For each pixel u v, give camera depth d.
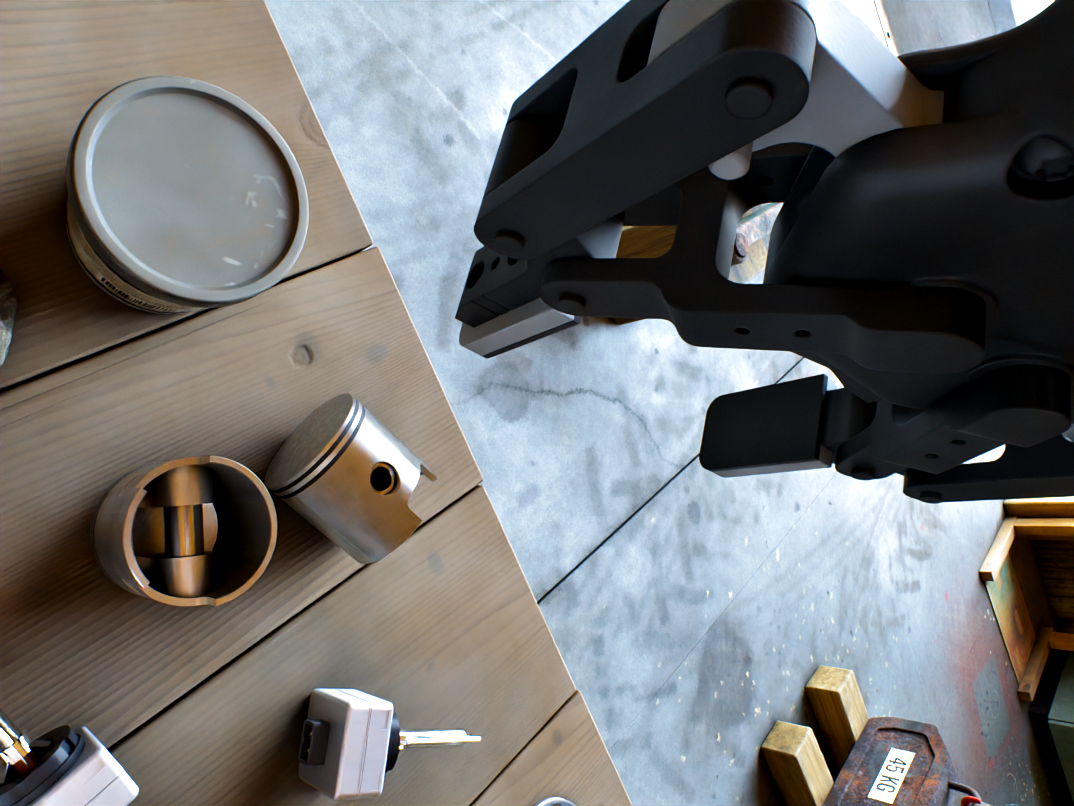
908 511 2.623
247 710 0.349
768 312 0.112
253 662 0.353
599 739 0.488
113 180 0.282
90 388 0.322
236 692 0.346
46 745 0.276
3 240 0.308
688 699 1.760
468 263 1.490
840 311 0.108
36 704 0.297
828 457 0.181
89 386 0.322
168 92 0.299
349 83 1.360
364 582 0.395
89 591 0.313
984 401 0.121
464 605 0.433
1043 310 0.105
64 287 0.320
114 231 0.280
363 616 0.392
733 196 0.129
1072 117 0.078
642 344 1.802
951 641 2.728
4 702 0.290
